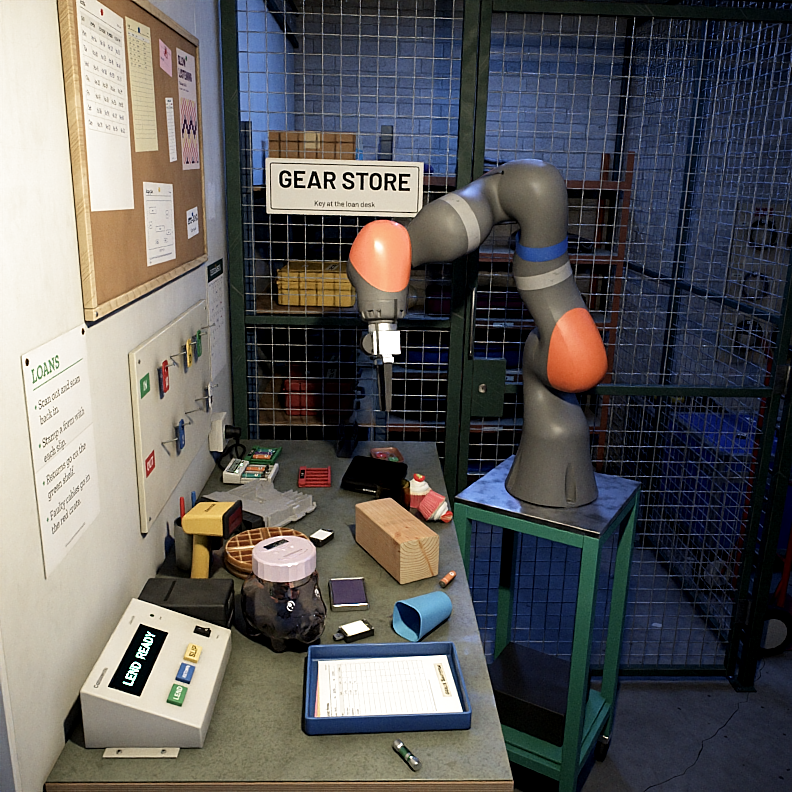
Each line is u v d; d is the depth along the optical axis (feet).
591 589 6.060
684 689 8.796
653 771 7.564
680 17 6.907
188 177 5.670
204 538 4.650
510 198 5.666
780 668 9.226
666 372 11.385
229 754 3.517
